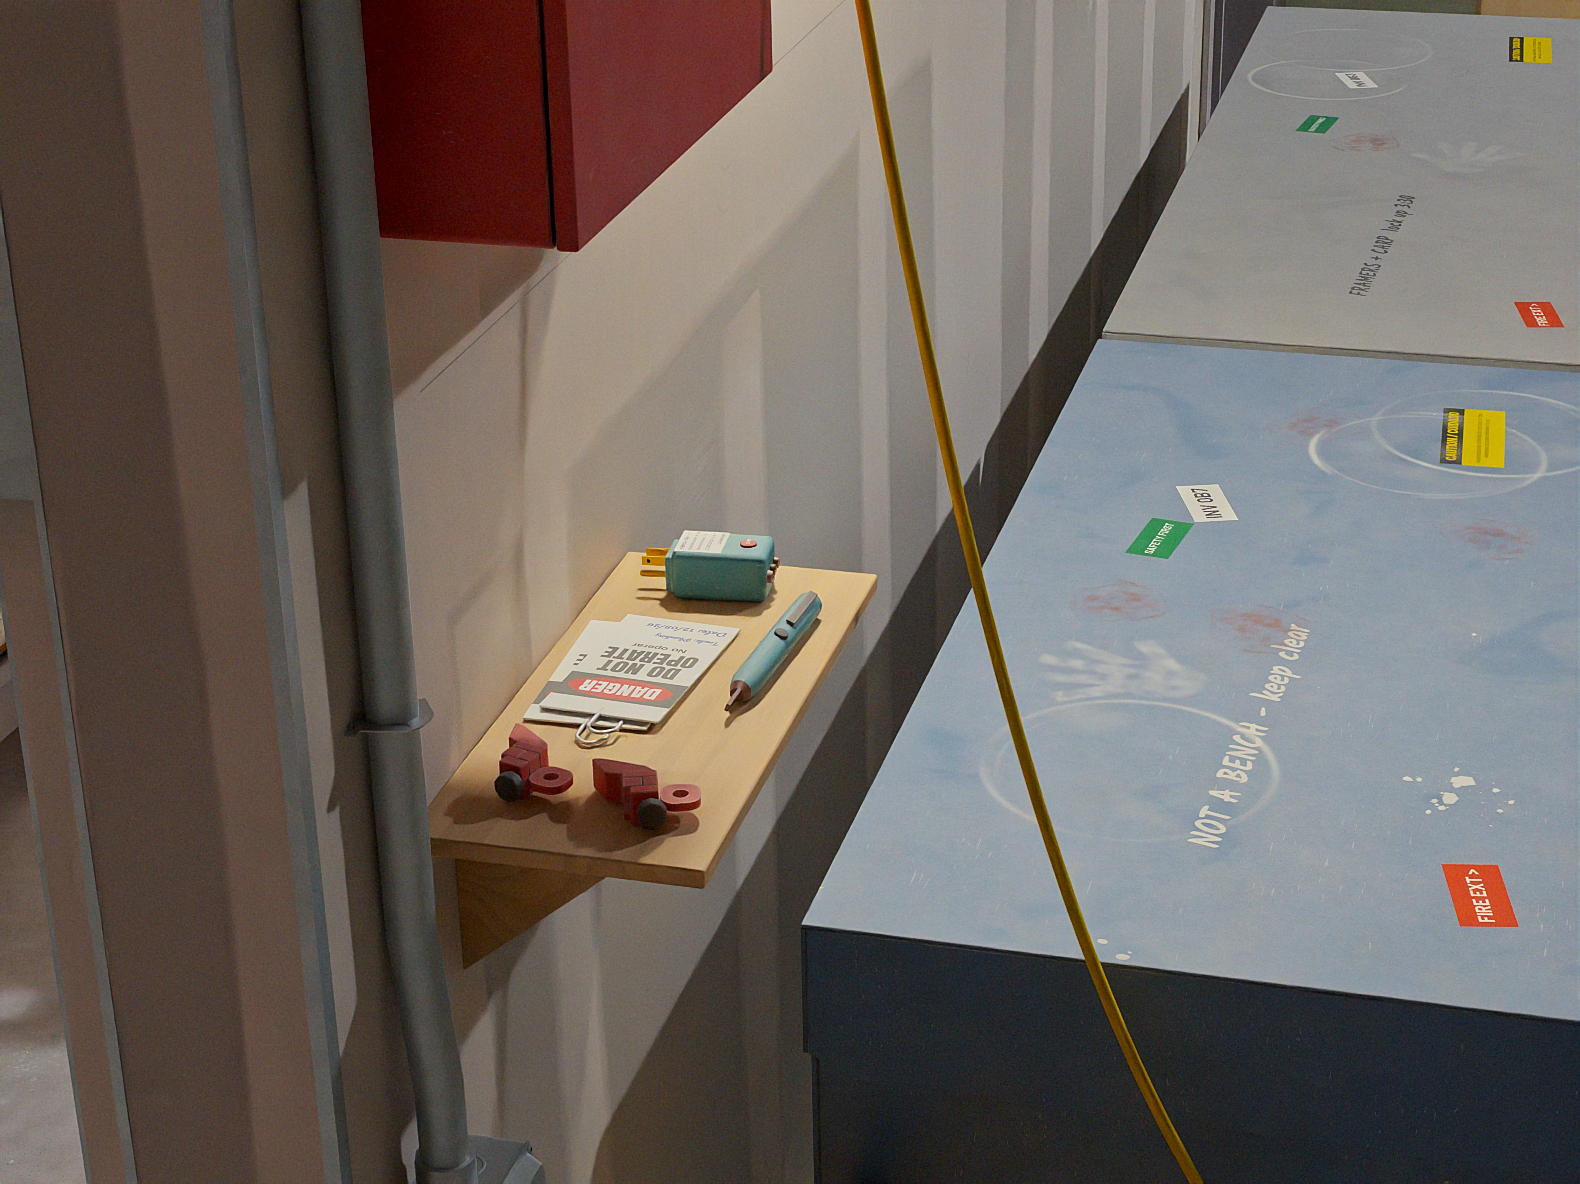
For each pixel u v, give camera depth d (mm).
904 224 1763
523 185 1401
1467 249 3319
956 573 2995
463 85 1388
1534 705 2267
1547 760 2183
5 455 1376
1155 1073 1962
